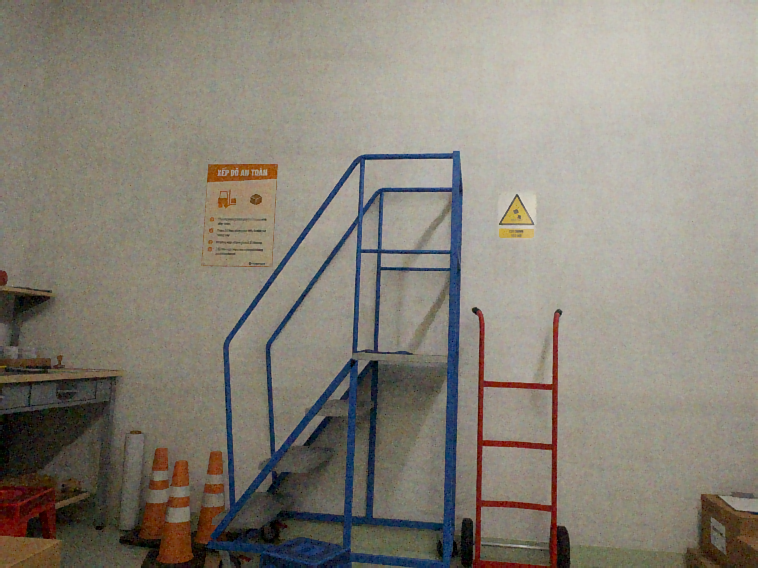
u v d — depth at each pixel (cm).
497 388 324.9
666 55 330.0
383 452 330.3
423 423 328.8
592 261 324.4
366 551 318.4
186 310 356.1
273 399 342.6
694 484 305.5
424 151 344.7
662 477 308.1
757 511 263.2
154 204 366.4
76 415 359.5
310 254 348.4
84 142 378.0
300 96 359.6
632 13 335.2
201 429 347.1
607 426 314.6
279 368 344.0
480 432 294.6
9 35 358.3
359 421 334.1
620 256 322.5
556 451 288.7
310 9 364.5
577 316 322.6
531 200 332.4
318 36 361.9
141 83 376.4
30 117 376.3
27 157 374.5
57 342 366.4
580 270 324.9
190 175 364.8
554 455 288.3
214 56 370.8
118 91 378.2
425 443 327.5
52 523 237.5
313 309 344.7
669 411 310.8
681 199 320.9
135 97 376.0
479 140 340.6
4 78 355.2
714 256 315.5
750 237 313.8
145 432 352.0
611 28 336.1
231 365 348.5
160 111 372.4
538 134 336.0
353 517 322.8
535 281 327.8
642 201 323.8
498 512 318.1
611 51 334.7
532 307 326.6
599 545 309.1
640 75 331.0
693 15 330.1
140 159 371.0
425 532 321.8
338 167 351.4
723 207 317.4
